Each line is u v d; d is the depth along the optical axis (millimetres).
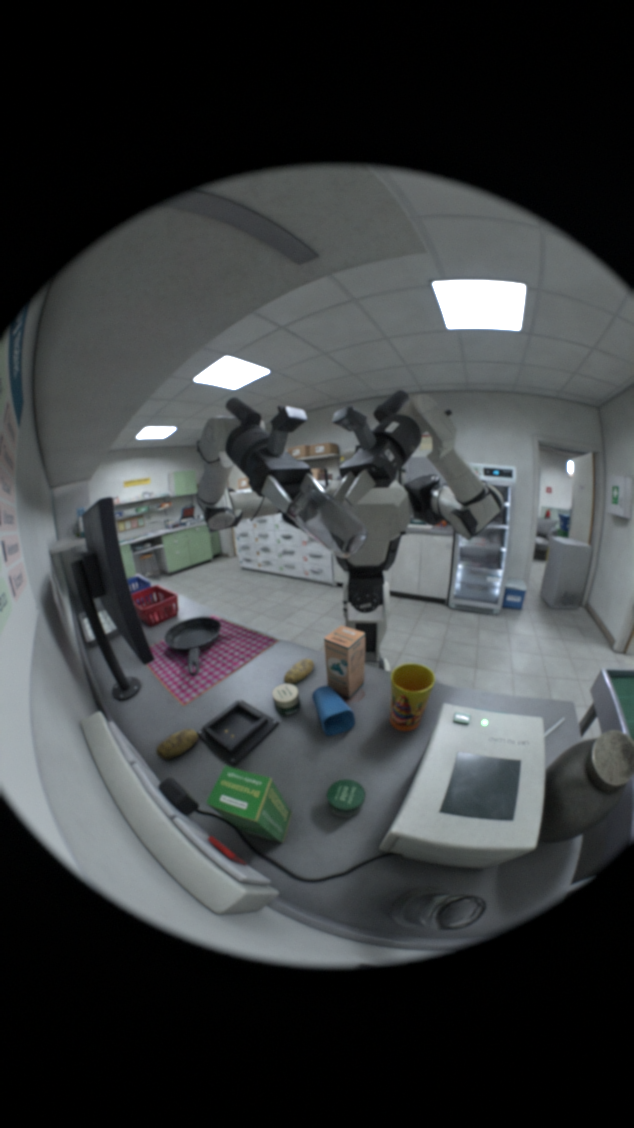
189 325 200
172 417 2717
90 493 2982
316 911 81
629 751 77
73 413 273
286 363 1902
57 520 900
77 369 155
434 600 2950
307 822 243
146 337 184
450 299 826
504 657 1797
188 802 145
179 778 284
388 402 427
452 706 309
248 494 700
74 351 112
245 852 175
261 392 2576
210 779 300
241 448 389
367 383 2513
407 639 2262
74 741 103
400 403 435
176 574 4457
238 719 442
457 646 2064
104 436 497
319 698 466
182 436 3811
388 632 2405
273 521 3799
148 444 3660
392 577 3084
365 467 392
